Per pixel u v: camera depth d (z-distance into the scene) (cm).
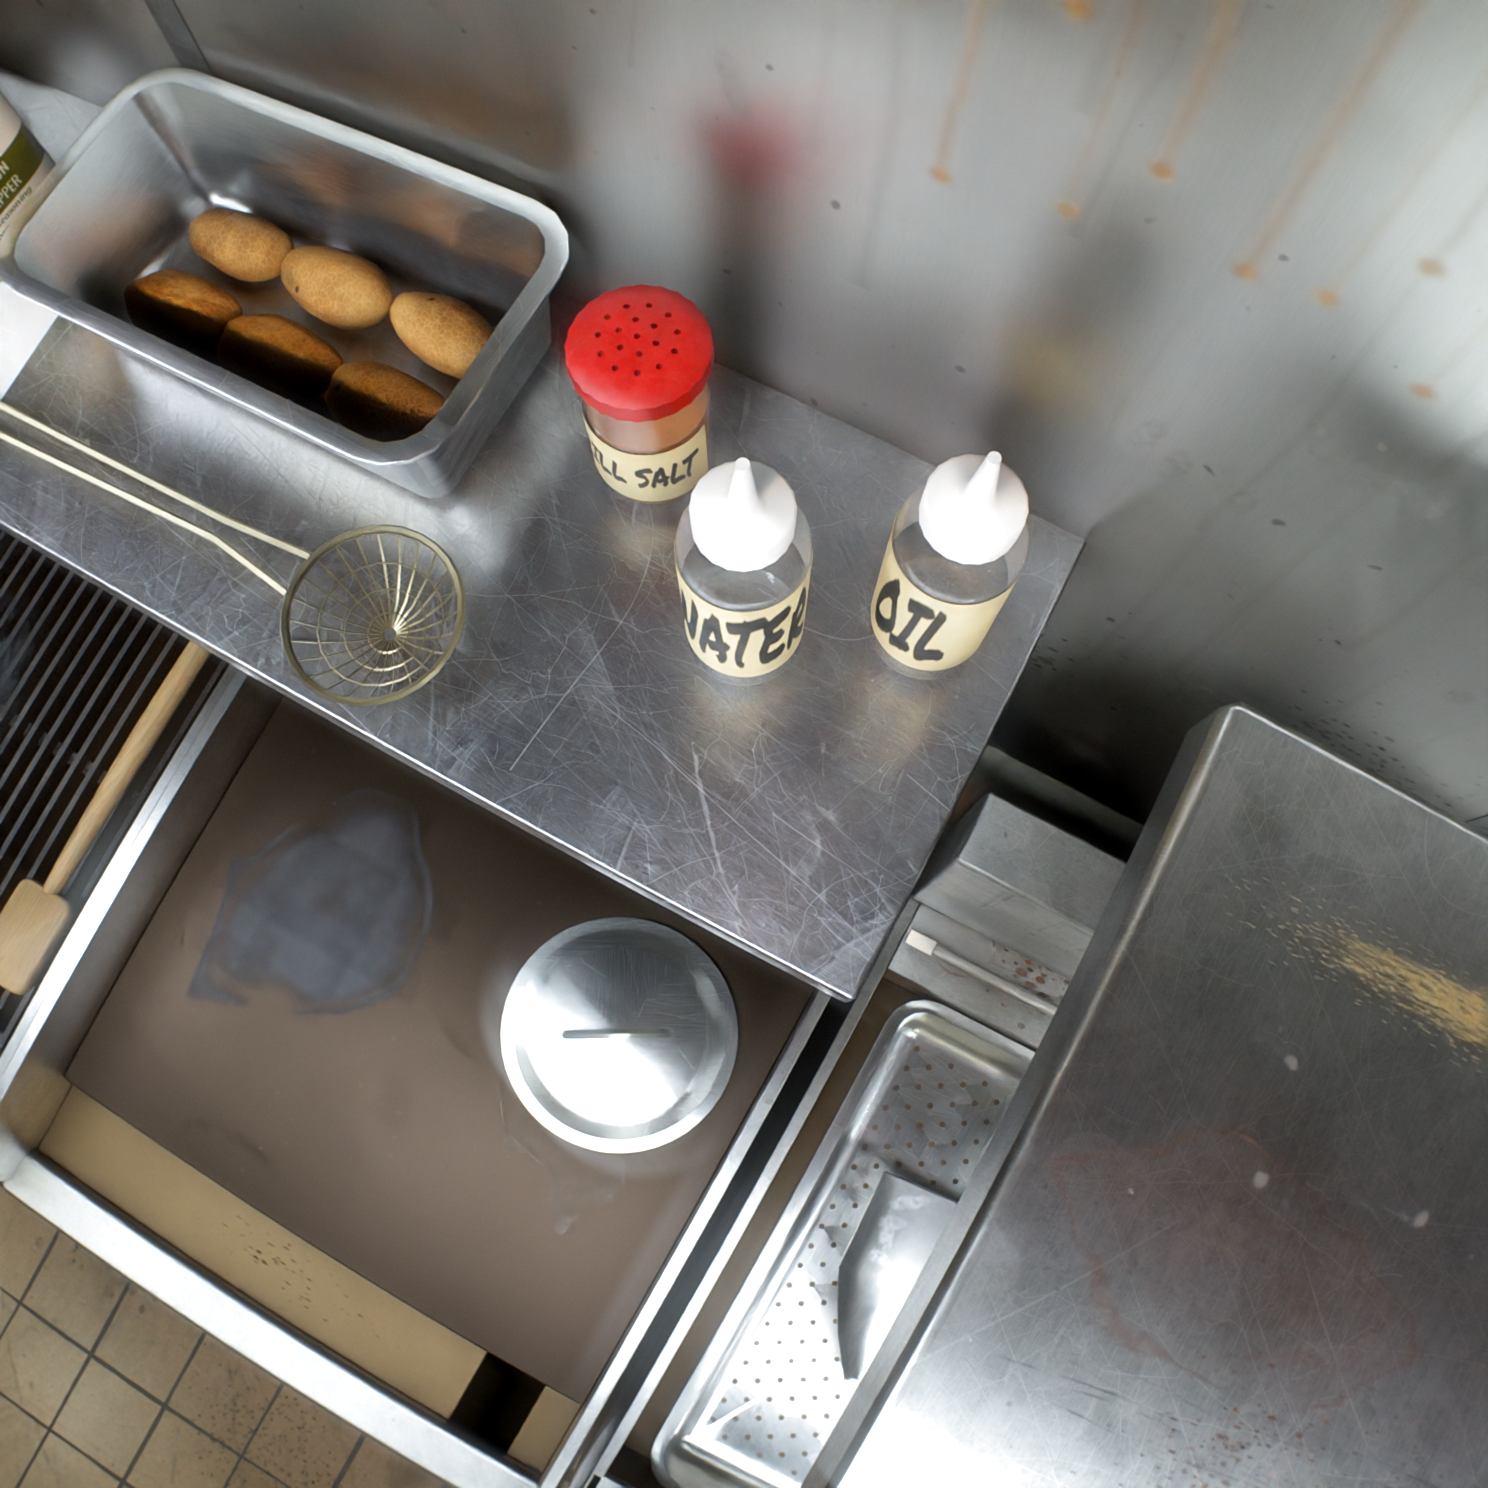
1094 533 68.0
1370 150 35.5
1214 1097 49.5
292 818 113.6
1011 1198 48.8
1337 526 54.9
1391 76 32.7
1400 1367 46.5
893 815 65.7
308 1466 183.2
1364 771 53.1
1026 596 68.5
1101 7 36.0
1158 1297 47.6
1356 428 48.1
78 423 72.4
